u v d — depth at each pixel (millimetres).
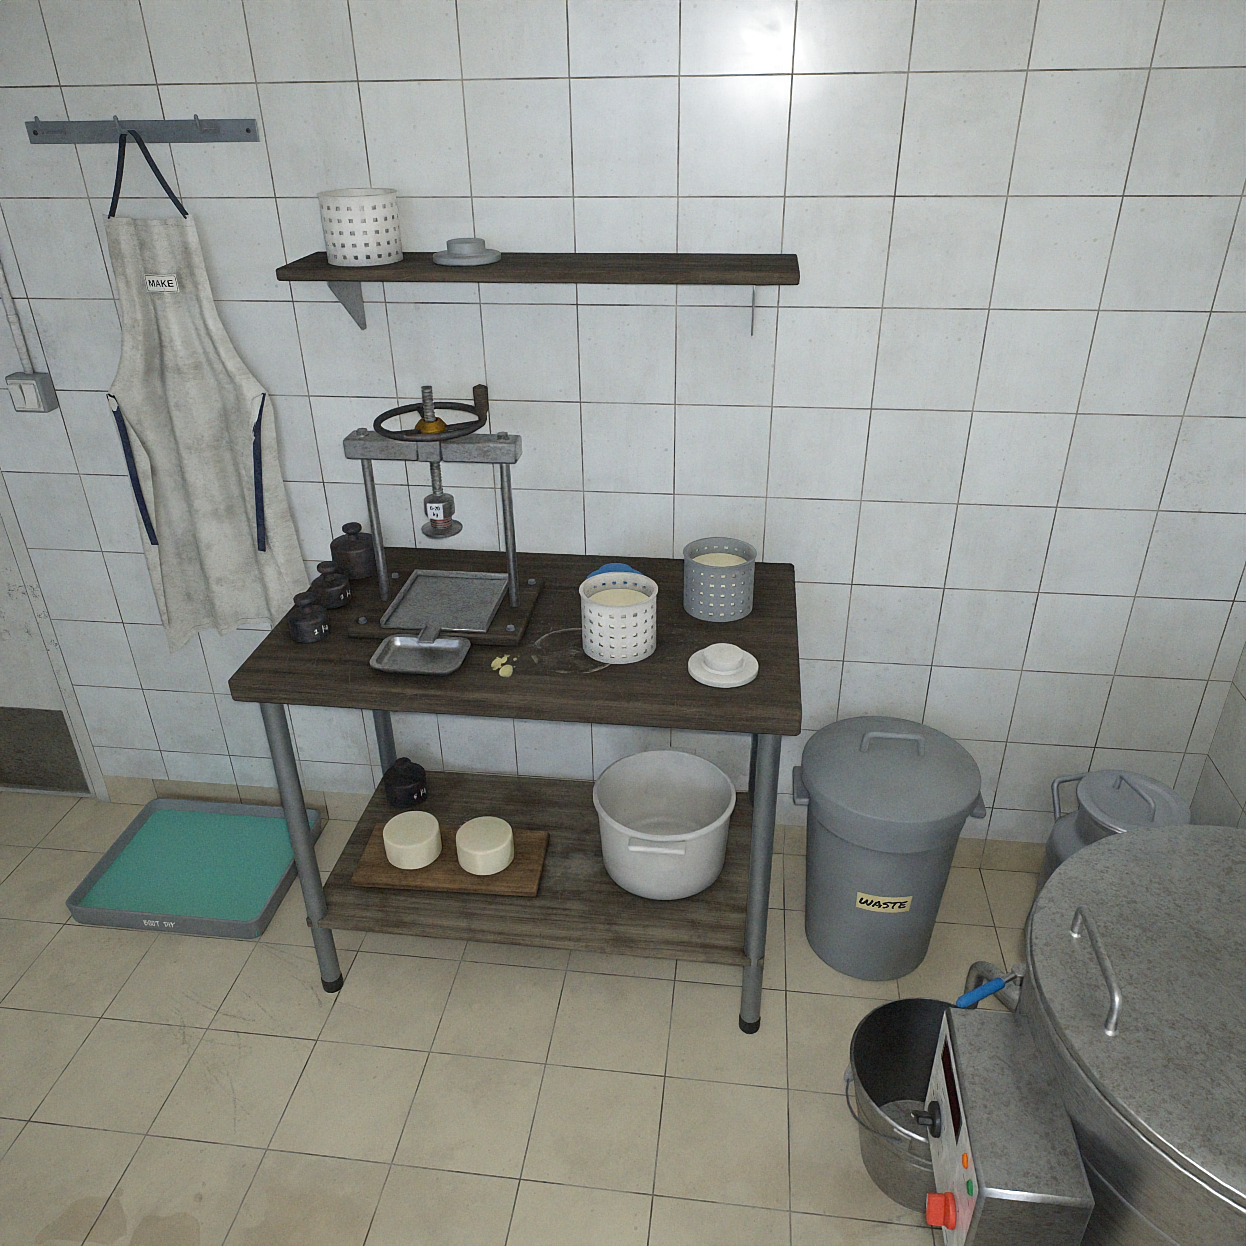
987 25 1701
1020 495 2089
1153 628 2195
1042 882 2273
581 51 1798
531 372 2096
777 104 1799
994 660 2283
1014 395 1992
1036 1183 1039
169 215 2035
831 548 2201
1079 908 1182
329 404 2189
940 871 2120
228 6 1836
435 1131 1965
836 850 2117
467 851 2207
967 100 1758
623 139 1859
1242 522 2056
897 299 1933
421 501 2275
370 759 2665
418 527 2308
